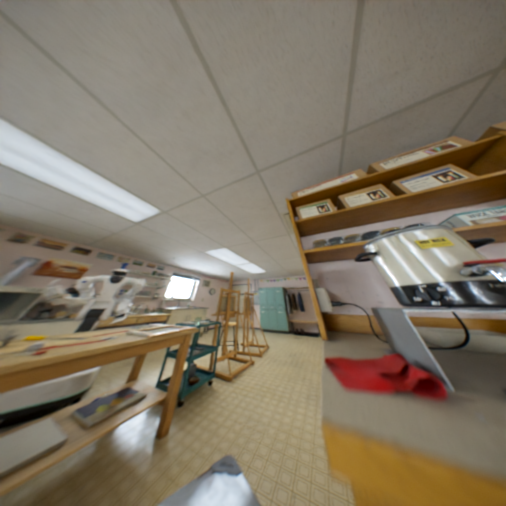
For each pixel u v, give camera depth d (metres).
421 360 0.237
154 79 0.637
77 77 0.633
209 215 1.615
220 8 0.483
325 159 0.983
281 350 2.507
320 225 0.821
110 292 1.410
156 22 0.508
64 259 2.204
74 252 2.305
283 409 1.101
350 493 0.613
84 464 0.717
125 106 0.725
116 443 0.825
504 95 0.678
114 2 0.475
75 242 2.356
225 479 0.439
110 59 0.586
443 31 0.521
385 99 0.694
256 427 0.938
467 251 0.271
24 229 1.948
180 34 0.530
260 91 0.671
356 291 0.657
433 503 0.095
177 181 1.169
